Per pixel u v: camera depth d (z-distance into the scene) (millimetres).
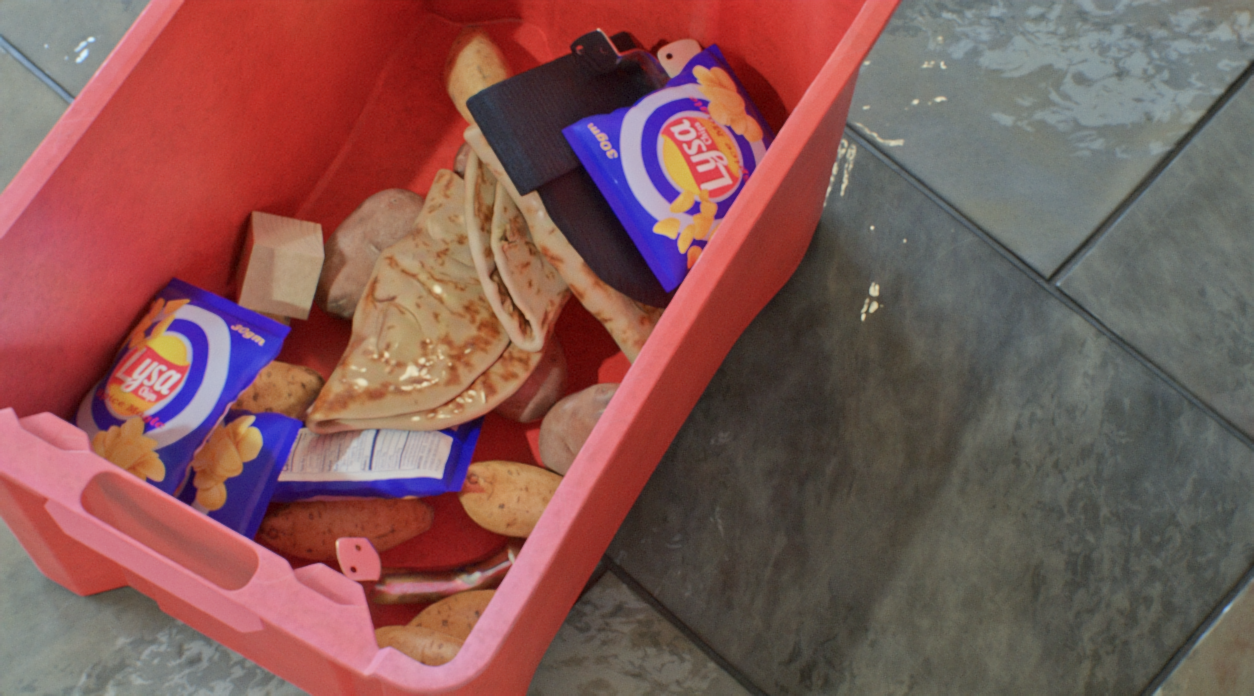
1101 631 1932
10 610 1924
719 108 1926
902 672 1916
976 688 1913
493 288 1903
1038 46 2124
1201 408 2005
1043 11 2138
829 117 1813
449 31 2113
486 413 1983
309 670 1823
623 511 1924
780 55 1969
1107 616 1936
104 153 1733
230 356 1807
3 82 2096
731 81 1952
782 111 2014
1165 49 2125
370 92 2085
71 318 1795
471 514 1892
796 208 1897
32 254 1709
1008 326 2028
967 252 2051
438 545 1941
